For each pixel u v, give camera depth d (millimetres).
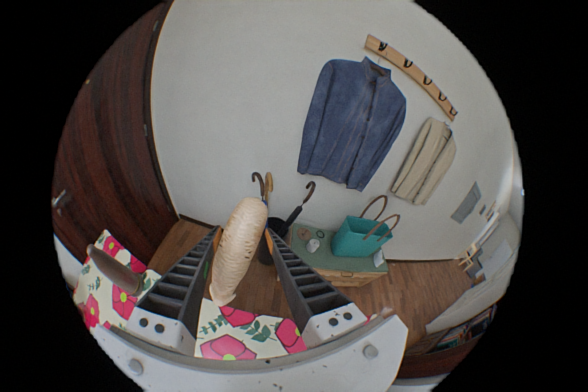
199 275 59
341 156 655
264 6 176
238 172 855
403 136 559
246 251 120
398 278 1279
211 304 232
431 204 812
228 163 816
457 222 885
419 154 539
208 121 637
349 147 616
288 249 106
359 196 874
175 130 663
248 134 688
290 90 522
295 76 472
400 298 1049
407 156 627
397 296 1074
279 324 238
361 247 805
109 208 368
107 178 327
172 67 364
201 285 59
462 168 509
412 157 558
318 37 314
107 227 348
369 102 458
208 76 458
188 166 849
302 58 405
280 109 589
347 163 671
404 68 294
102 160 256
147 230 778
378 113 472
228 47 354
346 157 652
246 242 119
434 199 774
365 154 629
